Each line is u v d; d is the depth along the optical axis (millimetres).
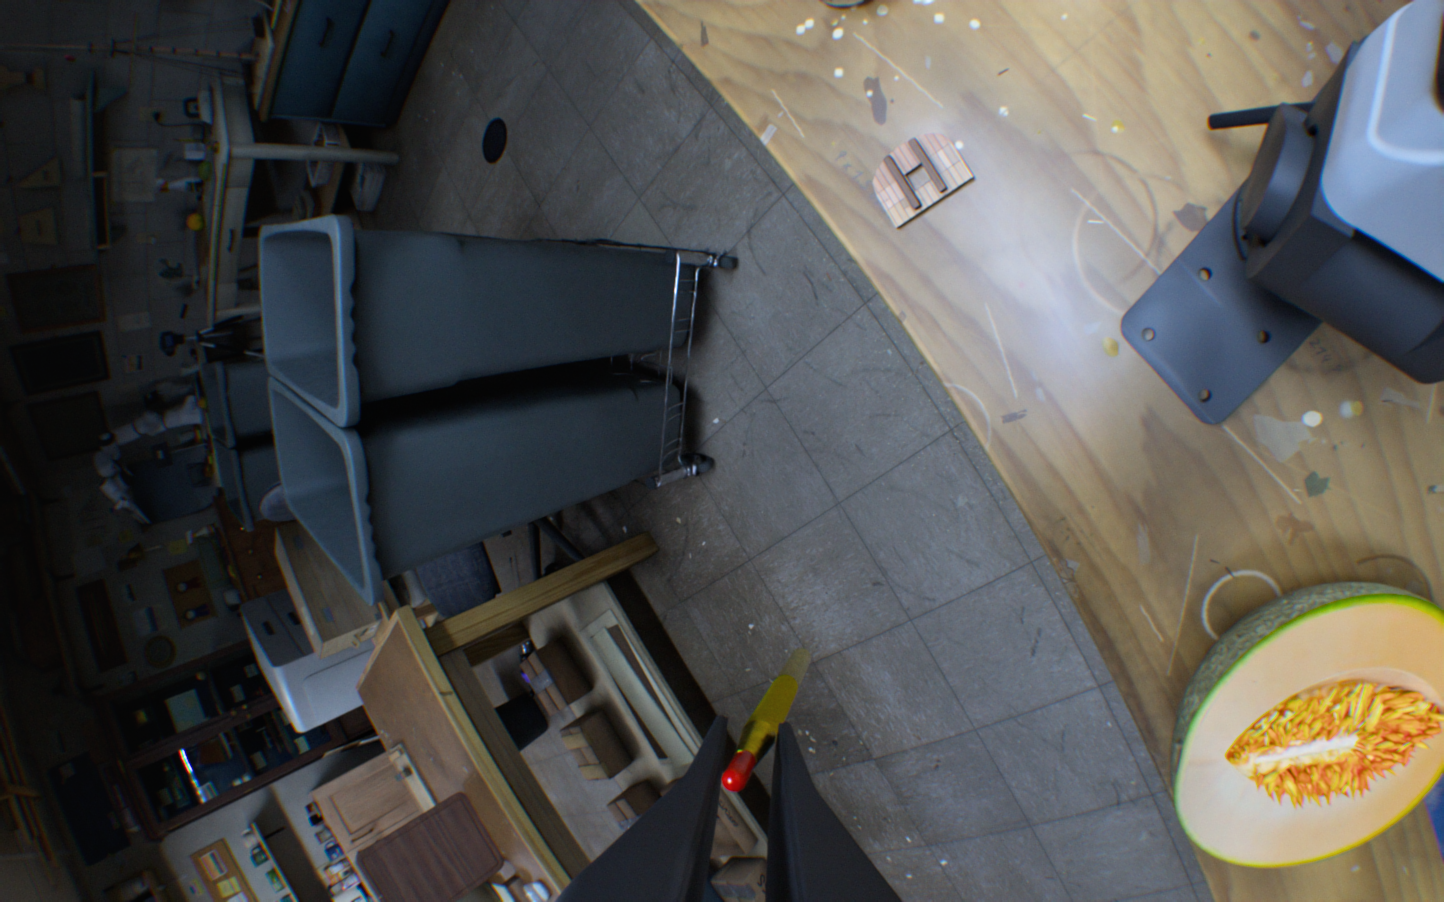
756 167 1189
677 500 1557
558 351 968
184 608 2783
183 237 2063
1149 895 1004
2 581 1957
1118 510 270
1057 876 1140
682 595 1634
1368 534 192
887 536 1227
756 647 1520
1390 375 174
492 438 903
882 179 296
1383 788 157
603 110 1391
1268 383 212
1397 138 63
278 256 856
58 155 1270
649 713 1533
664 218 1364
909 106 280
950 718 1232
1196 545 248
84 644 2229
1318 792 171
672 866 90
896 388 1139
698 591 1593
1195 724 192
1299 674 170
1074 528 286
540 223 1628
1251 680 180
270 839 2531
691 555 1575
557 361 983
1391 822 156
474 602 1428
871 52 282
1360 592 157
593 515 1780
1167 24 193
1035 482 294
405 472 778
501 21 1543
